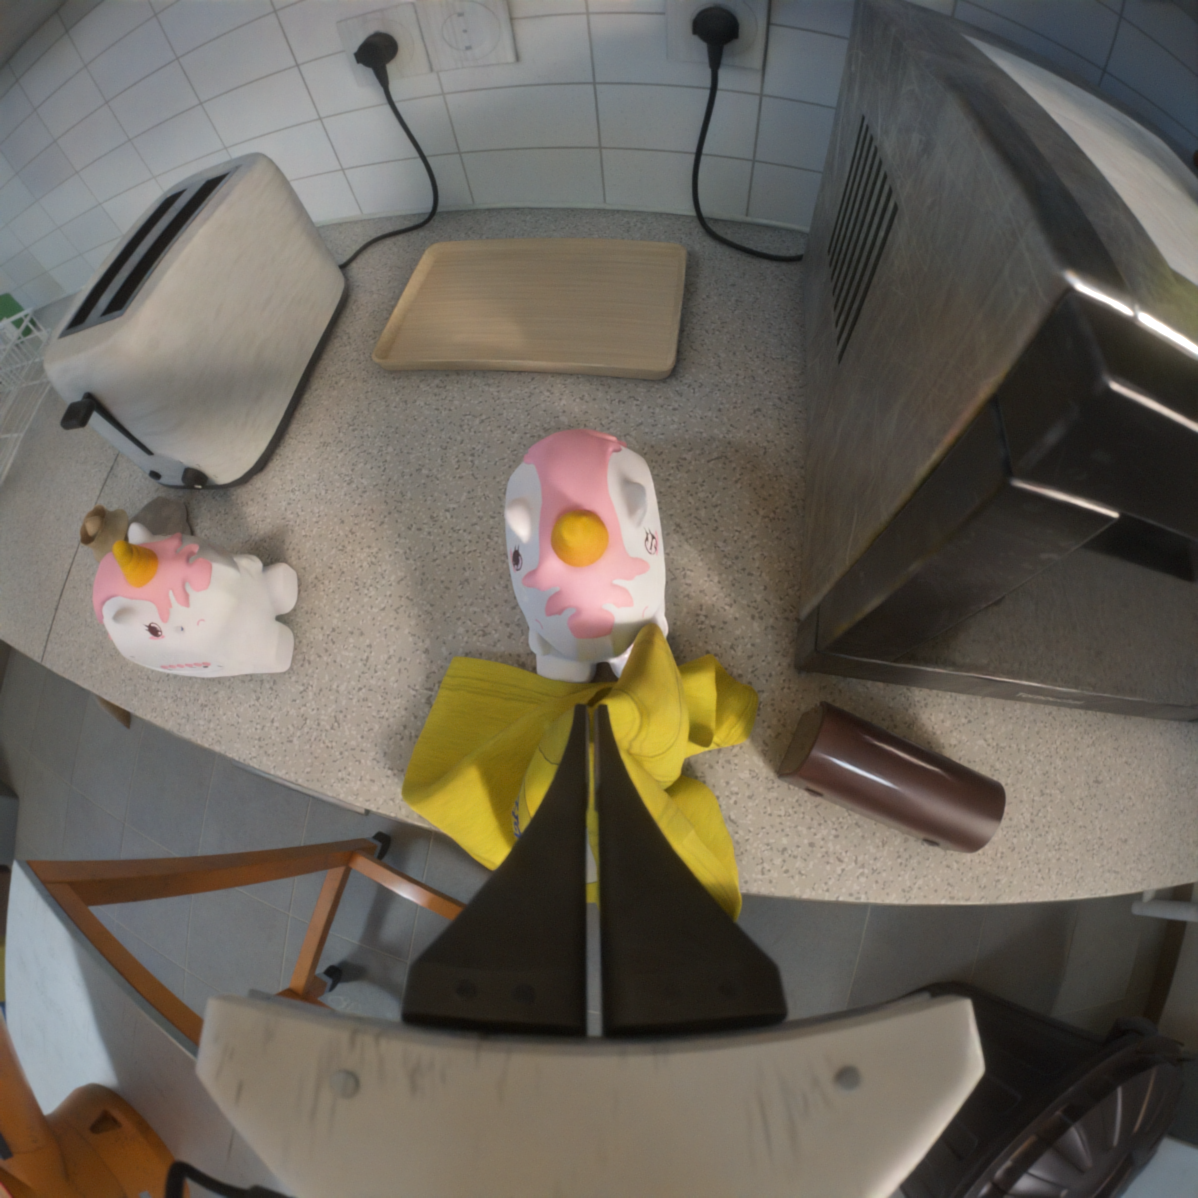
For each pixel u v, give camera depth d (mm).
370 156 466
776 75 326
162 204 326
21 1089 126
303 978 891
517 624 371
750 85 343
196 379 326
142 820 1218
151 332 275
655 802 217
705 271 465
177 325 292
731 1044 82
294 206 373
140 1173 166
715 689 327
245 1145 225
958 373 143
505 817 315
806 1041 80
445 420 430
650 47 326
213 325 324
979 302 126
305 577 396
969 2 185
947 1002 83
